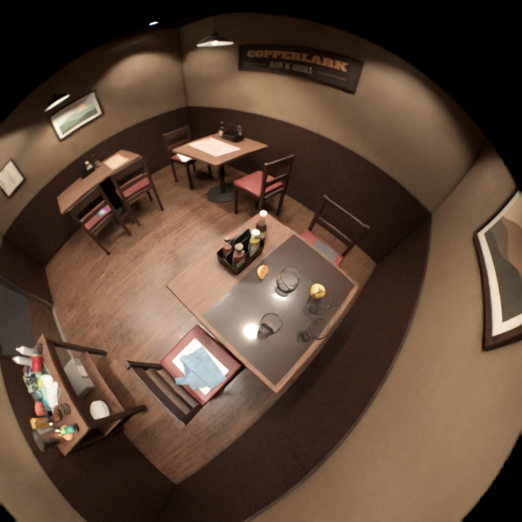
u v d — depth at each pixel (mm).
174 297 1757
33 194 1019
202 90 1237
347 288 981
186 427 1413
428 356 403
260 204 1635
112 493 638
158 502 855
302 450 618
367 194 1379
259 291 965
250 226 1095
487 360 144
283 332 904
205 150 1428
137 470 1051
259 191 1577
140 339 1633
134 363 800
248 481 664
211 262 1014
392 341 668
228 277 988
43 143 596
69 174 1306
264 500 460
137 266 1861
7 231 929
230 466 962
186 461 1310
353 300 1776
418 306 634
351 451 418
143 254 1906
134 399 1466
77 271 1859
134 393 1482
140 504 717
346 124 895
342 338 1337
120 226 2053
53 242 1809
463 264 376
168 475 1248
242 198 2170
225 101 1328
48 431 521
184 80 1090
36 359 687
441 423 201
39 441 451
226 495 644
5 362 559
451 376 257
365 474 291
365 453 362
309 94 796
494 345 129
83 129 920
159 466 1274
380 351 713
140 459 1210
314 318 927
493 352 130
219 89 1153
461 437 116
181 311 1718
